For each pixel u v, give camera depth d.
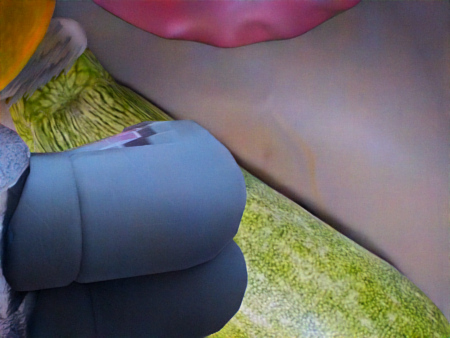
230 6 0.207
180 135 0.087
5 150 0.082
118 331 0.099
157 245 0.084
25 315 0.096
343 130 0.274
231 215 0.087
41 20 0.214
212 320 0.102
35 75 0.246
